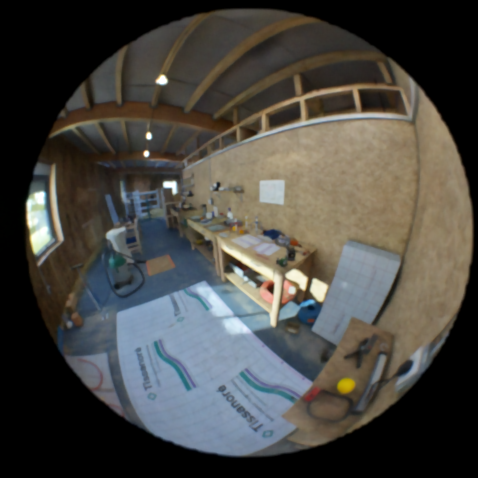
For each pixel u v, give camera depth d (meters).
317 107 1.285
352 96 1.088
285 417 0.203
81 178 2.209
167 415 0.363
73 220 1.746
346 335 0.489
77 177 1.924
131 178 7.703
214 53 0.725
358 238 1.087
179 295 1.784
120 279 1.716
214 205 3.127
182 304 1.630
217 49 0.666
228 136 2.623
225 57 0.794
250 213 2.209
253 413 0.517
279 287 1.162
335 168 1.105
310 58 0.688
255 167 1.888
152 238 3.944
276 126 2.539
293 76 1.066
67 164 1.284
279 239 1.619
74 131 0.909
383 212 0.868
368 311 0.849
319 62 0.667
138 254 2.896
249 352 1.072
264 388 0.732
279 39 0.503
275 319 1.309
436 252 0.262
